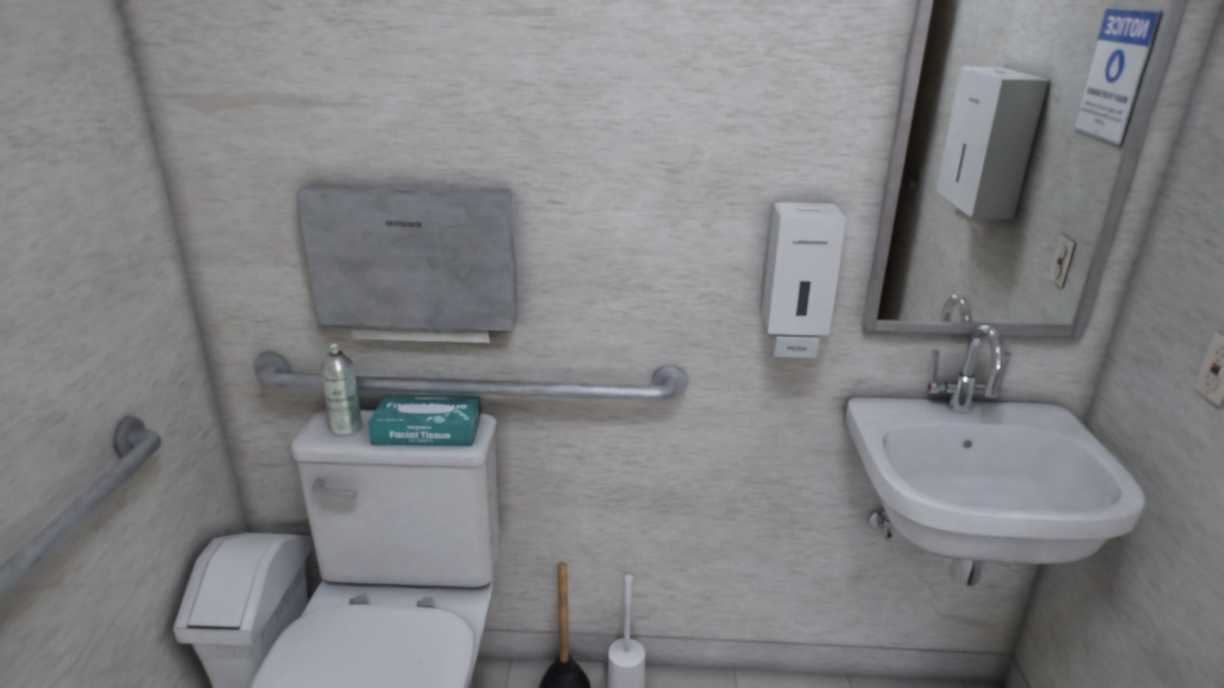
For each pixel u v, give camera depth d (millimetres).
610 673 1991
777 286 1532
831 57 1448
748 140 1518
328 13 1454
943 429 1645
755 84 1474
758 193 1562
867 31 1426
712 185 1559
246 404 1830
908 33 1425
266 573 1711
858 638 2060
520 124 1524
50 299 1313
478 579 1781
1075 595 1772
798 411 1774
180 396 1683
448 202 1535
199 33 1480
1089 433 1616
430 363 1762
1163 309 1504
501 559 1999
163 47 1494
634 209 1587
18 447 1257
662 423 1803
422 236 1567
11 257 1232
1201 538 1389
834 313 1666
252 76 1509
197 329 1739
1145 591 1534
